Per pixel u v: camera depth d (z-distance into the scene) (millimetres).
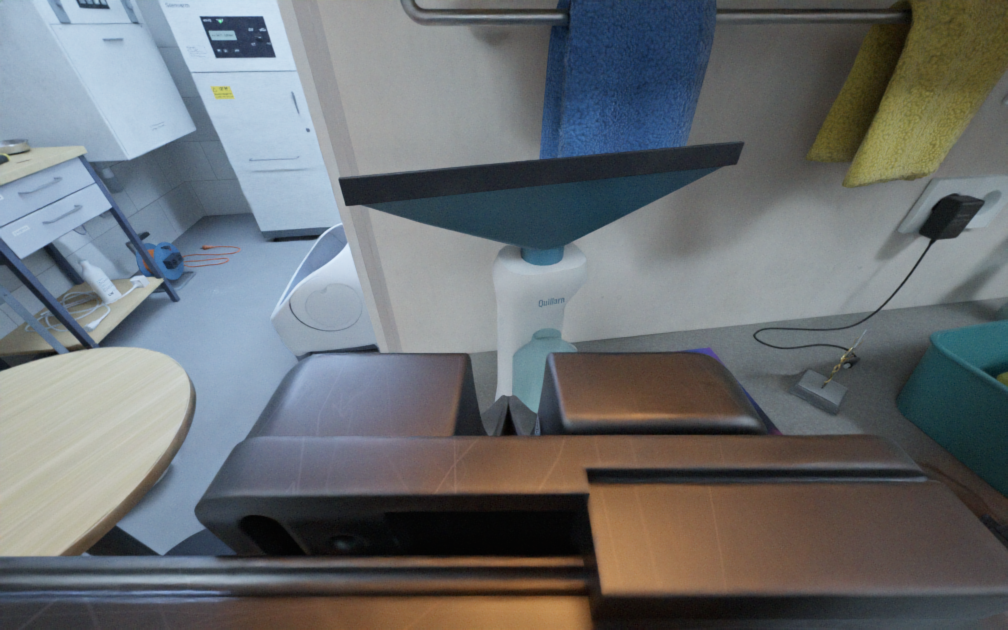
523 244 286
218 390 1731
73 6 1703
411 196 228
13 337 1768
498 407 119
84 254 2211
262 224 2770
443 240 472
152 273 2332
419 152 405
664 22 273
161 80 2193
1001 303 694
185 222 3061
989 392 405
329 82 393
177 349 1948
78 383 791
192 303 2267
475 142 407
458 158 415
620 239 510
